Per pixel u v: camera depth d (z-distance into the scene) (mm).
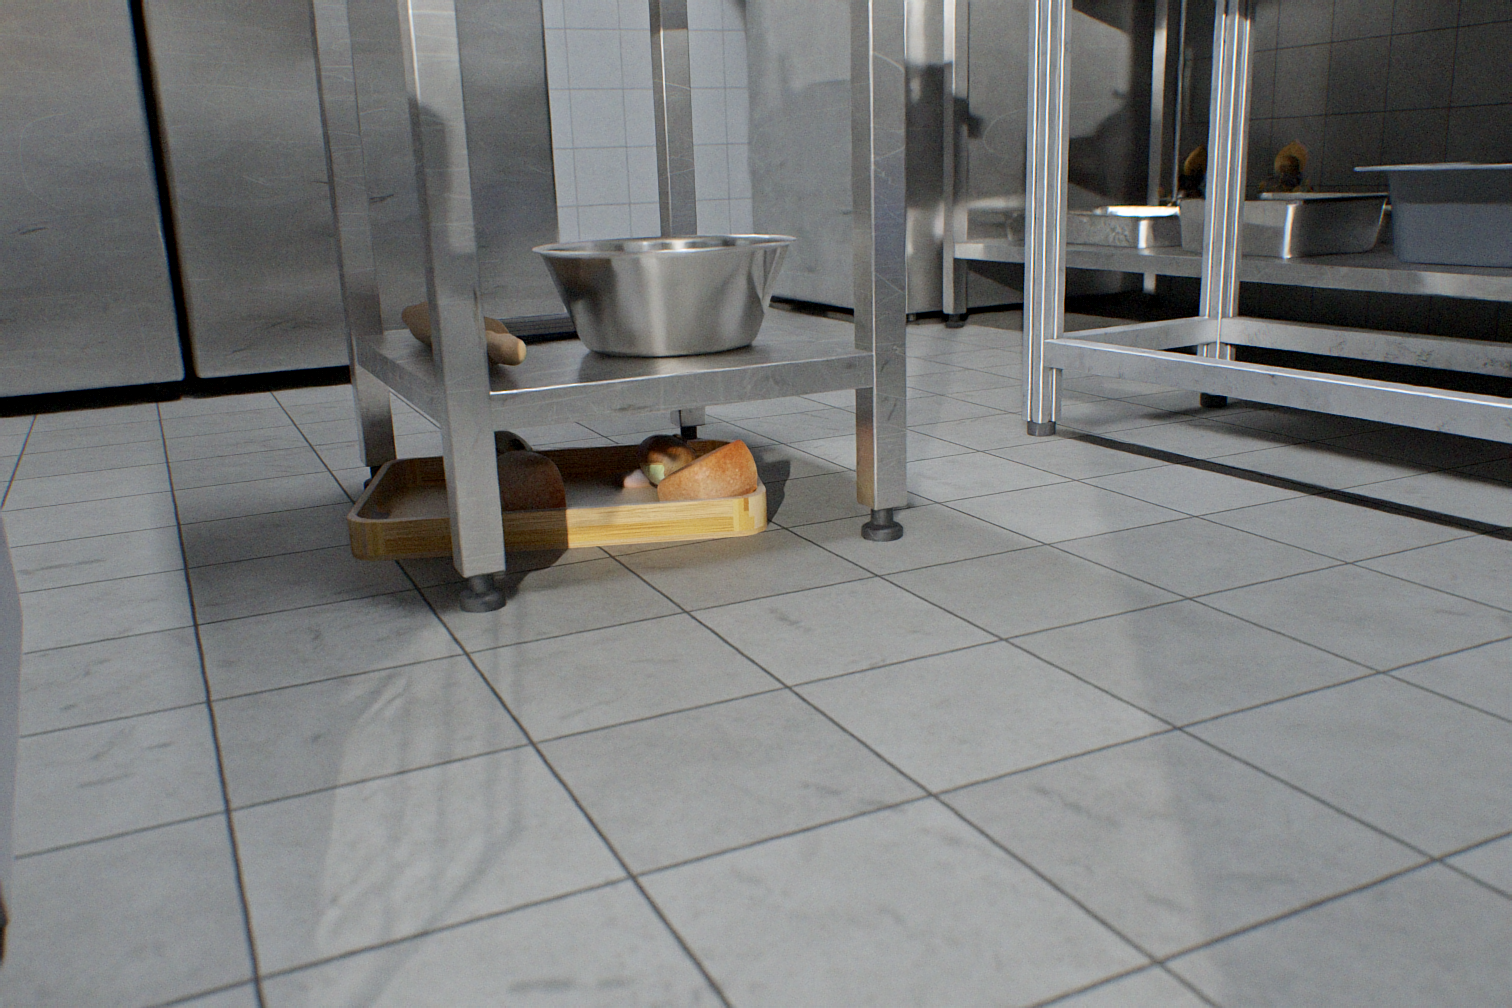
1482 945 637
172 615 1201
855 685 982
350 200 1551
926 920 675
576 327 1356
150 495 1676
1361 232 2262
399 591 1247
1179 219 2431
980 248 2894
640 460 1555
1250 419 1896
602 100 3439
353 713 965
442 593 1236
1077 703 935
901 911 684
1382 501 1435
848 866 730
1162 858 726
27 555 1419
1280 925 659
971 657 1029
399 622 1160
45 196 2231
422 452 1878
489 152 2536
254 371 2440
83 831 802
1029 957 641
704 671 1021
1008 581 1211
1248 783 808
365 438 1620
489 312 2605
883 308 1289
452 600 1215
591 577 1269
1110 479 1576
